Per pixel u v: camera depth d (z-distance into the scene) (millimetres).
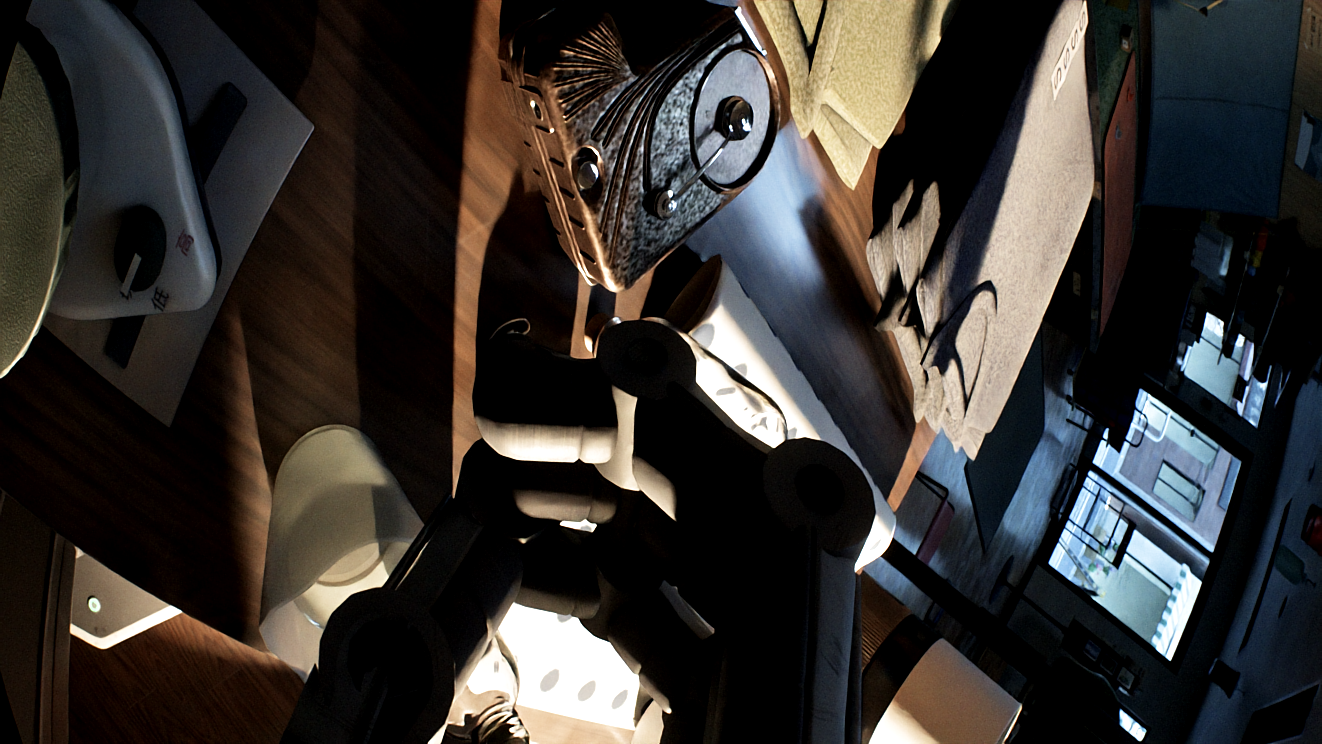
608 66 207
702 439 89
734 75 245
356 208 206
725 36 233
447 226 232
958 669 995
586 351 297
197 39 140
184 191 134
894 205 399
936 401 506
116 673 798
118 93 109
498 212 244
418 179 218
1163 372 3886
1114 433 4318
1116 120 1927
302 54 172
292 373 208
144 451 171
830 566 79
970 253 403
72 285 113
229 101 152
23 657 296
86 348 140
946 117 404
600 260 236
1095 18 1543
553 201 238
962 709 936
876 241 400
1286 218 2389
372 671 84
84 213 111
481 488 112
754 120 261
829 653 72
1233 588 4588
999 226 430
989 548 4320
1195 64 1887
